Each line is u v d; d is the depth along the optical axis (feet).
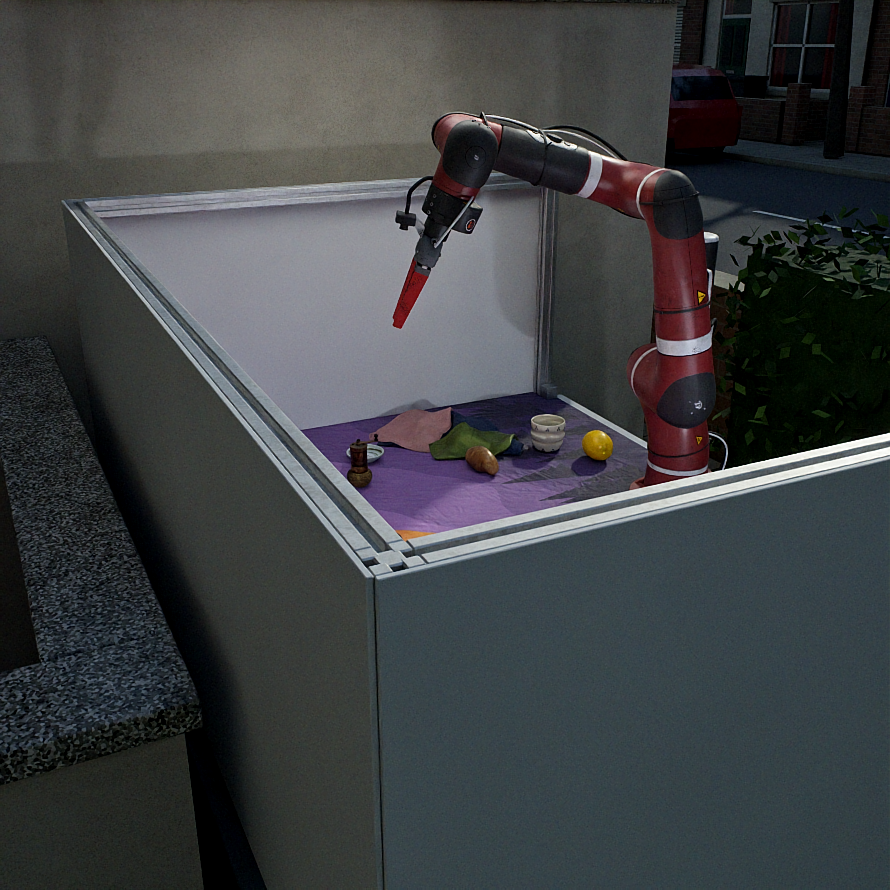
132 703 3.710
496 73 9.444
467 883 2.649
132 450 5.863
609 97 10.074
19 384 7.157
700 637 2.718
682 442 7.224
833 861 3.422
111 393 6.406
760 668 2.880
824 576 2.863
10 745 3.489
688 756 2.874
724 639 2.765
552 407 9.446
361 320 8.796
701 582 2.644
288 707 3.134
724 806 3.035
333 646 2.529
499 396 9.714
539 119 9.810
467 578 2.292
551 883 2.801
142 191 8.394
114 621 4.234
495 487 7.757
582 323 10.885
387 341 8.978
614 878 2.919
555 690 2.543
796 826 3.247
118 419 6.282
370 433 8.778
